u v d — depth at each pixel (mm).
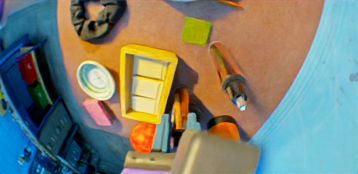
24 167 744
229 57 165
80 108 336
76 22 176
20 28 777
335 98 130
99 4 174
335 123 121
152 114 313
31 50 785
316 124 170
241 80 135
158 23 202
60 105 1504
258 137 365
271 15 177
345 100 104
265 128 343
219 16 191
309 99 202
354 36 69
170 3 181
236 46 220
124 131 385
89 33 191
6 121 578
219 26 201
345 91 106
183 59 240
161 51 221
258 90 276
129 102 296
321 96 168
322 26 153
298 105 234
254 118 333
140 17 195
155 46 226
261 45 214
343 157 77
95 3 171
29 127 818
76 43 215
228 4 172
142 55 205
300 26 176
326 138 134
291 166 202
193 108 283
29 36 911
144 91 267
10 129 643
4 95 463
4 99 495
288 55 219
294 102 249
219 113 321
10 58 630
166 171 101
